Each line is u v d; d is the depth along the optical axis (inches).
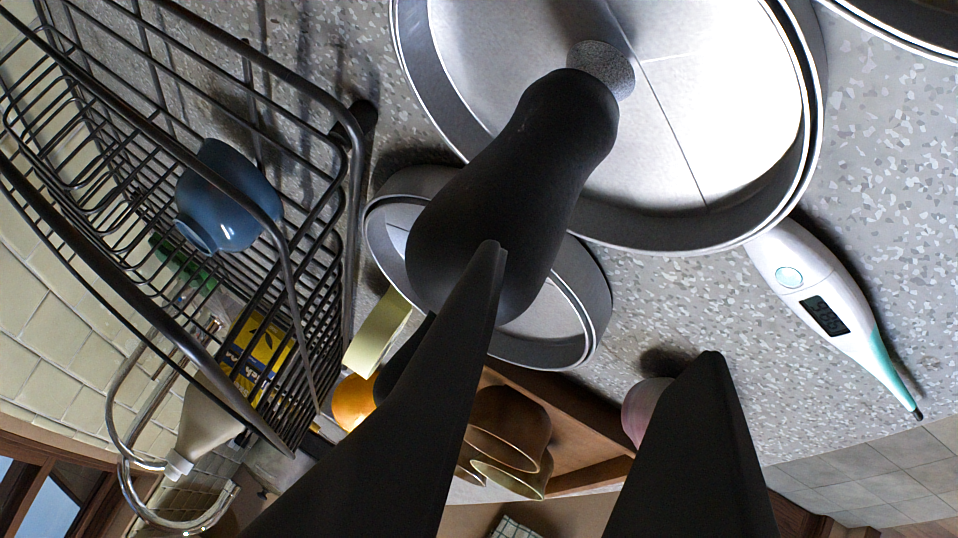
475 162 5.03
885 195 5.65
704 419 2.82
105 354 29.23
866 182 5.70
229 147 11.36
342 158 9.23
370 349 14.30
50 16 14.26
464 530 85.80
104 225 23.67
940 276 5.89
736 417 2.71
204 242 11.40
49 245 18.18
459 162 9.60
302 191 13.69
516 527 85.24
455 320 2.33
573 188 5.17
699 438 2.78
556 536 88.48
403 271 12.79
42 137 16.67
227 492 31.97
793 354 8.82
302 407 17.22
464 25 6.74
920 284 6.20
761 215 6.01
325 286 15.25
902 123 4.88
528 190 4.76
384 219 11.69
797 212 6.66
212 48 10.67
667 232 7.39
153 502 49.80
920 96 4.52
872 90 4.85
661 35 5.49
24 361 21.28
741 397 10.72
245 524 77.98
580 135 5.28
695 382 3.06
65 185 10.65
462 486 37.18
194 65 11.62
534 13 6.07
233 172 11.34
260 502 79.98
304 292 20.25
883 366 7.12
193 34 10.61
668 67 5.76
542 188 4.84
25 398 22.36
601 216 7.96
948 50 3.31
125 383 33.41
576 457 18.24
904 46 3.62
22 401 22.16
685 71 5.68
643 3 5.30
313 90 8.34
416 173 9.89
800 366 8.96
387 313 14.62
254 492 80.35
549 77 5.54
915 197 5.39
